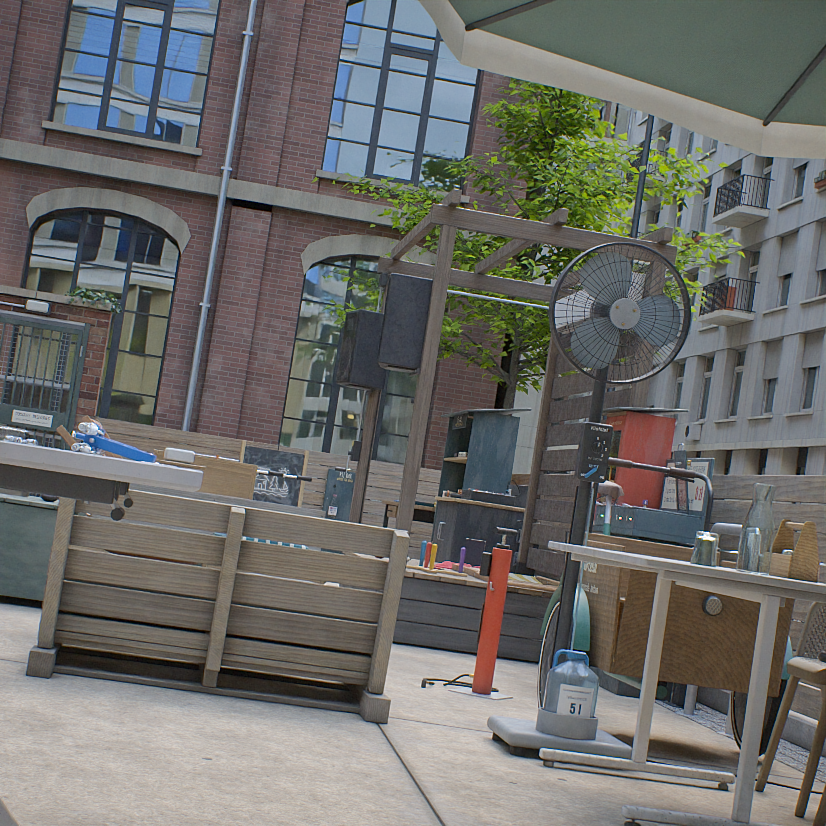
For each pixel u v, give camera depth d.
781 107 5.536
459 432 14.639
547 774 5.352
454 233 9.629
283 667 6.112
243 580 6.074
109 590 6.022
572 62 5.279
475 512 12.409
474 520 12.406
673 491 9.074
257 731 5.325
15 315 16.465
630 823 4.589
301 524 6.078
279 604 6.098
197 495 9.171
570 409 11.480
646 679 5.582
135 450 2.670
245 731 5.286
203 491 12.441
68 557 5.994
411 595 9.538
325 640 6.131
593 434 5.982
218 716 5.529
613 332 5.964
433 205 9.633
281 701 6.107
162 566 6.035
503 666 9.140
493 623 7.466
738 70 5.337
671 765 5.615
